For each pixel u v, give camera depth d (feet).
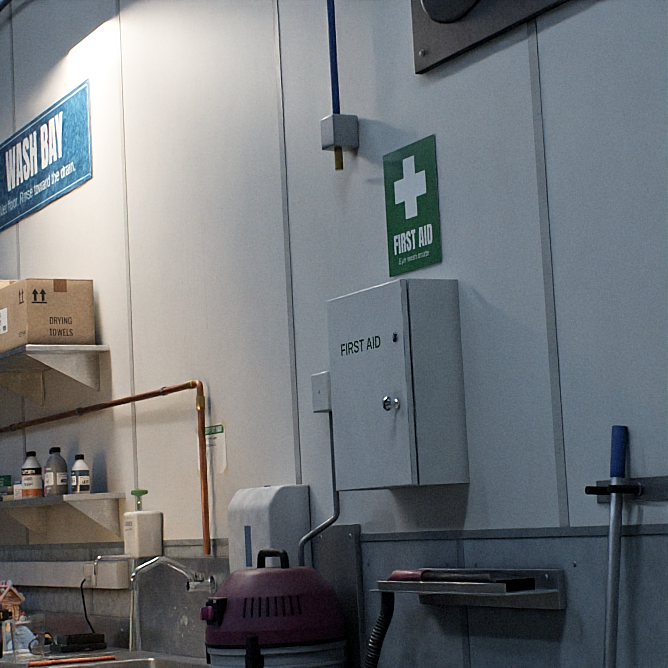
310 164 14.544
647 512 10.445
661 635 10.305
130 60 18.389
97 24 19.327
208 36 16.507
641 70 10.518
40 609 21.048
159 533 17.446
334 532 13.981
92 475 19.411
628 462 10.615
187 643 16.804
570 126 11.179
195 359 16.758
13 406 22.123
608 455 10.798
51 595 20.670
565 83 11.232
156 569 17.546
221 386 16.193
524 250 11.649
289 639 13.050
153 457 17.741
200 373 16.645
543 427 11.438
